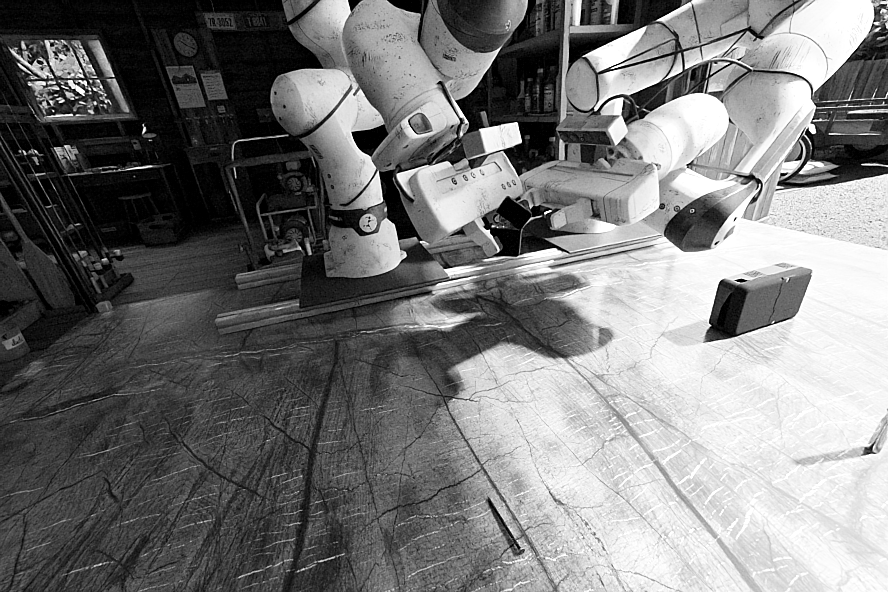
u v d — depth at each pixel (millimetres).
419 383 542
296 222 3240
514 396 503
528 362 566
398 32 423
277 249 2523
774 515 338
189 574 332
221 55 4620
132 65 4415
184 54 4402
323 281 809
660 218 559
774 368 510
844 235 2909
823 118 5596
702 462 391
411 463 420
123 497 408
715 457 395
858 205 3530
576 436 435
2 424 532
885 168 4736
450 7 382
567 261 887
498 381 533
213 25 4409
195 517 380
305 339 673
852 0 533
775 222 3295
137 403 548
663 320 637
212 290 910
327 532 356
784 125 522
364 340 656
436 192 404
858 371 493
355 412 499
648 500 359
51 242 772
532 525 347
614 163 515
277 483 408
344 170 726
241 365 616
